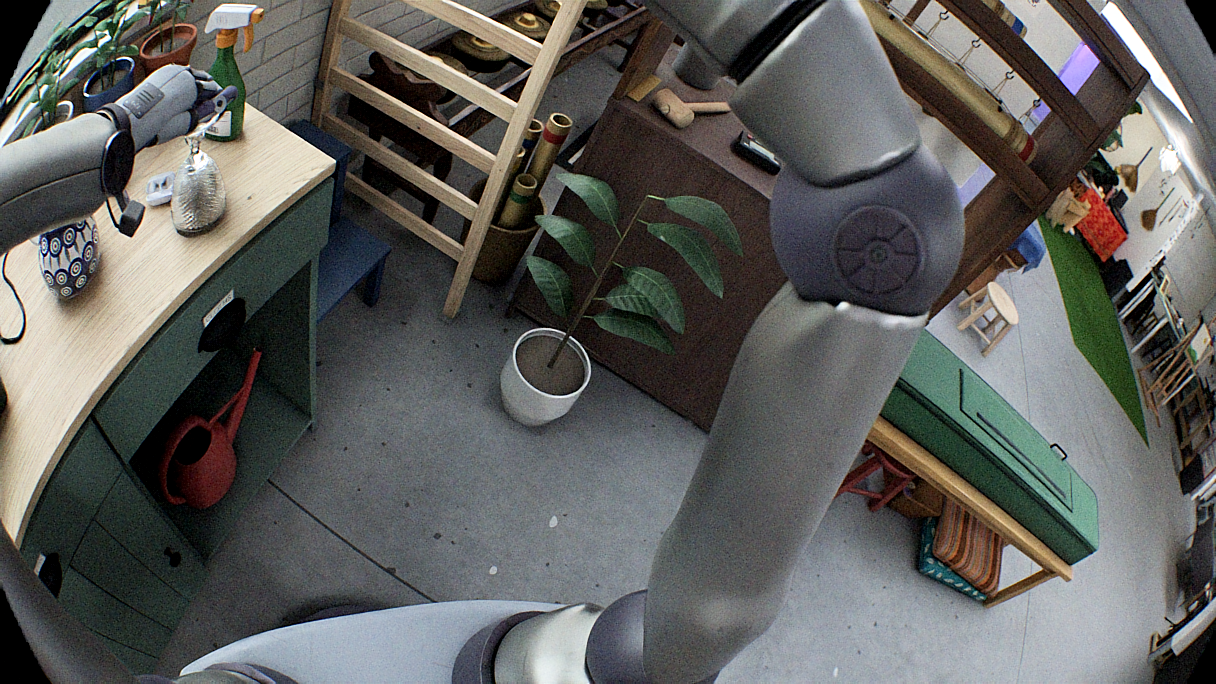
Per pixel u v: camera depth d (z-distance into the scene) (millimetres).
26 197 155
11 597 81
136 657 694
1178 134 3488
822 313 258
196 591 970
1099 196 5837
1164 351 5056
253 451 1221
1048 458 1635
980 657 1812
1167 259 5908
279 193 706
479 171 2145
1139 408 4403
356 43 1405
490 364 1730
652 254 1494
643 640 401
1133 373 4845
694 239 1158
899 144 224
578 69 2833
